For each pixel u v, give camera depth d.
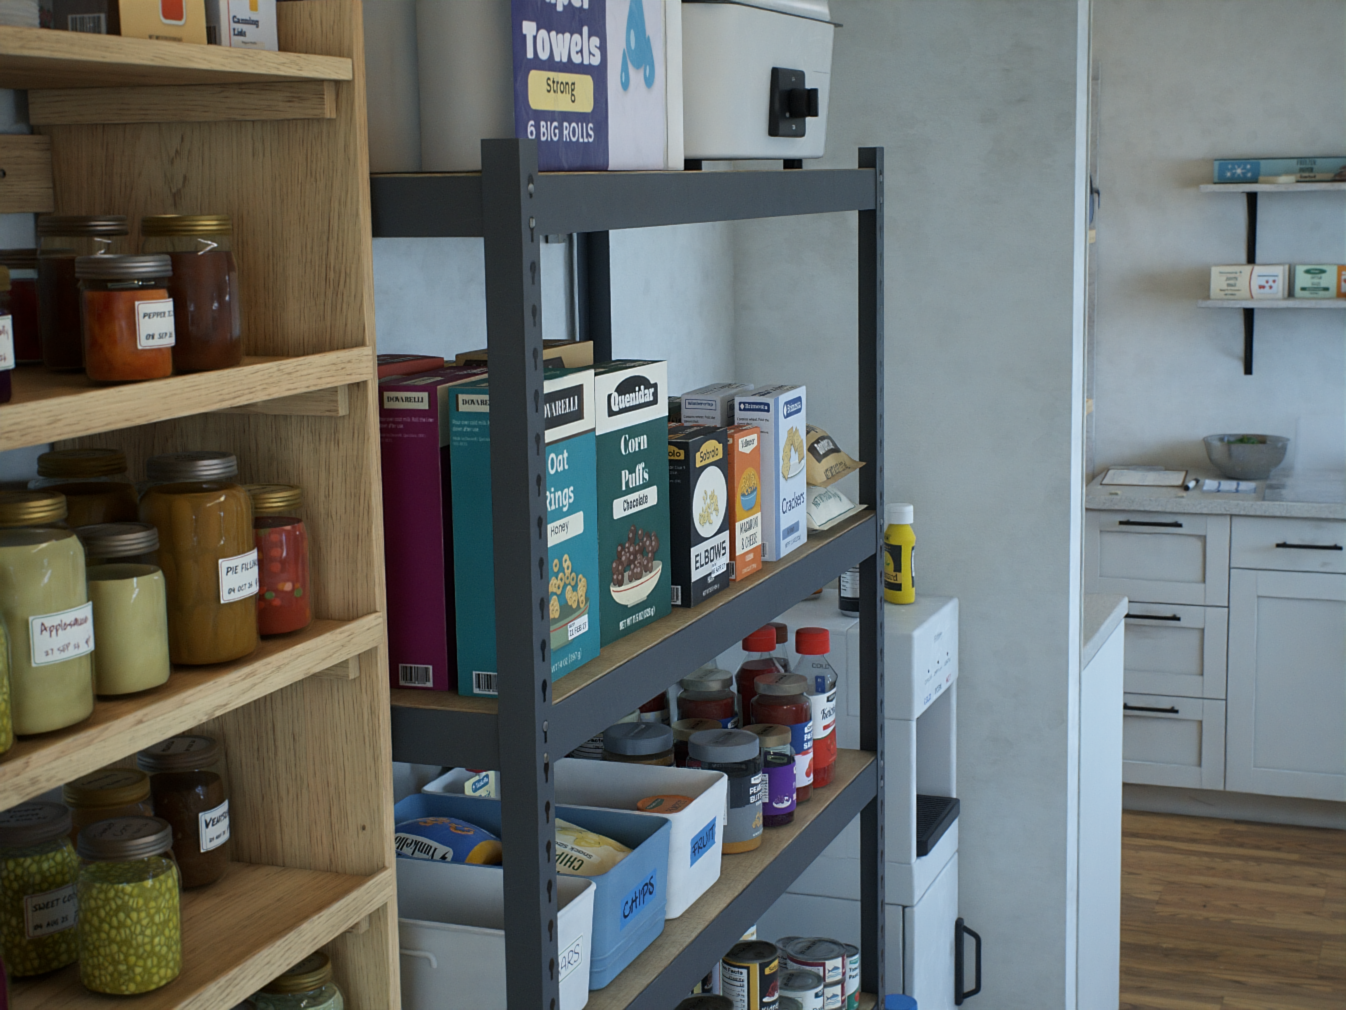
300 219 1.859
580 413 2.073
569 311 3.128
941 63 3.630
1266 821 5.789
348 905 1.852
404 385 1.971
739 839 2.626
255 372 1.676
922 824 3.579
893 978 3.511
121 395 1.511
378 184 1.884
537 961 1.943
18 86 1.859
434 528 1.983
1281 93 5.978
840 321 3.762
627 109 2.126
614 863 2.266
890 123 3.677
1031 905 3.800
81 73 1.648
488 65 1.902
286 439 1.898
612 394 2.172
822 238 3.751
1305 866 5.424
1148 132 6.122
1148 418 6.244
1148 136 6.123
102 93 1.890
